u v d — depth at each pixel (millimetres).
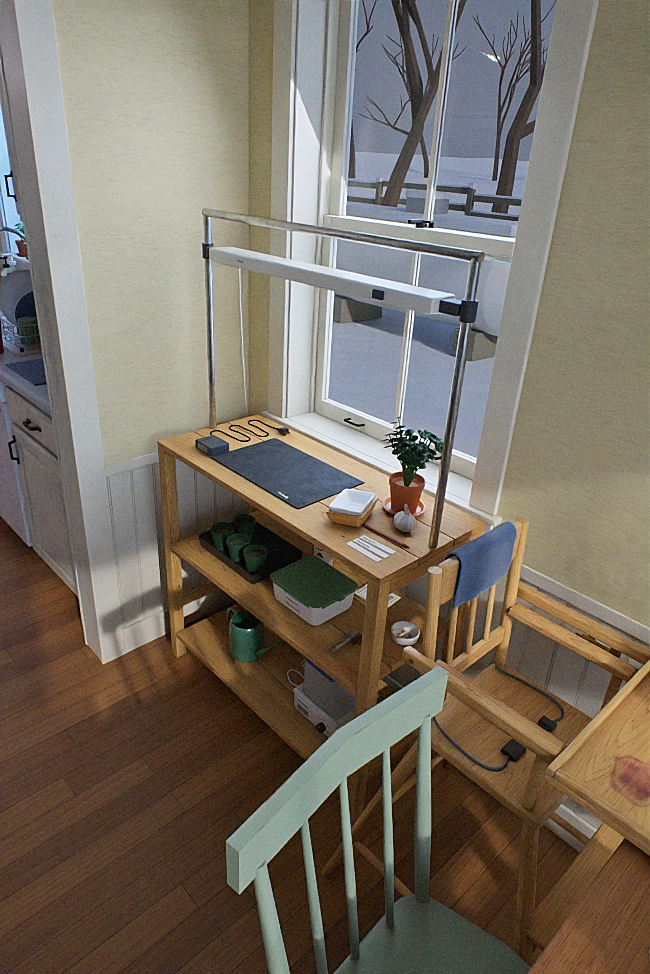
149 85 1734
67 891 1628
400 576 1471
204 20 1770
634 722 1183
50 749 2005
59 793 1871
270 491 1751
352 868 1031
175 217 1921
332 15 1771
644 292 1275
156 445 2170
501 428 1586
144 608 2399
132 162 1778
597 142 1263
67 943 1522
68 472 2061
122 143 1742
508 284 1466
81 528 2117
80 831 1771
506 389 1545
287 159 1869
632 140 1217
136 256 1883
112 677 2289
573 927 890
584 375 1412
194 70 1801
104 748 2018
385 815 1066
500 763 1329
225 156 1959
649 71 1167
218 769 1970
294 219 1947
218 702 2209
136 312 1947
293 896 1643
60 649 2403
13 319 2710
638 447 1368
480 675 1555
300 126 1843
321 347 2176
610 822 1004
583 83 1253
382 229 1851
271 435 2108
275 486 1778
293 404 2228
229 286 2137
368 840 1788
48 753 1992
